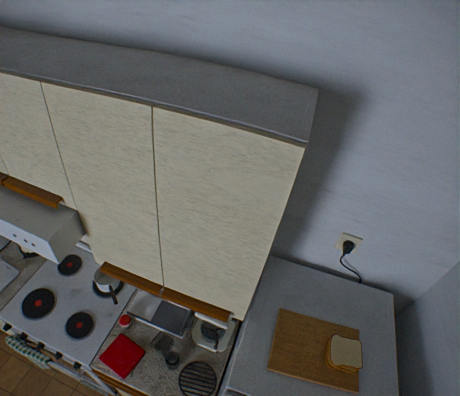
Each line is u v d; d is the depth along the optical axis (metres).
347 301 1.034
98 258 1.015
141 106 0.535
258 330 0.916
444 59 0.578
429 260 0.956
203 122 0.518
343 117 0.749
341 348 0.857
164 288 0.969
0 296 1.353
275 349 0.861
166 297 0.952
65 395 1.778
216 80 0.658
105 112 0.571
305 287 1.060
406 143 0.732
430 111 0.658
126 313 1.398
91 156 0.671
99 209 0.805
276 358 0.840
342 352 0.847
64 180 0.774
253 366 0.827
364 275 1.109
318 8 0.599
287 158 0.512
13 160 0.801
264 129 0.511
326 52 0.657
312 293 1.044
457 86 0.601
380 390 0.802
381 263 1.039
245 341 0.883
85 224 0.889
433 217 0.844
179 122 0.533
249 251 0.709
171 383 1.208
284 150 0.503
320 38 0.641
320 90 0.723
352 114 0.735
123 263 0.969
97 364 1.212
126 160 0.642
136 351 1.274
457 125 0.654
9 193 0.865
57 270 1.525
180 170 0.610
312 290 1.054
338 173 0.863
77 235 0.891
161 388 1.185
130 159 0.636
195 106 0.541
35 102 0.614
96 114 0.582
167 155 0.594
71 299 1.420
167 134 0.560
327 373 0.818
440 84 0.612
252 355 0.852
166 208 0.704
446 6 0.519
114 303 1.343
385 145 0.757
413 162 0.758
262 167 0.541
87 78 0.594
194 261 0.814
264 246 0.680
